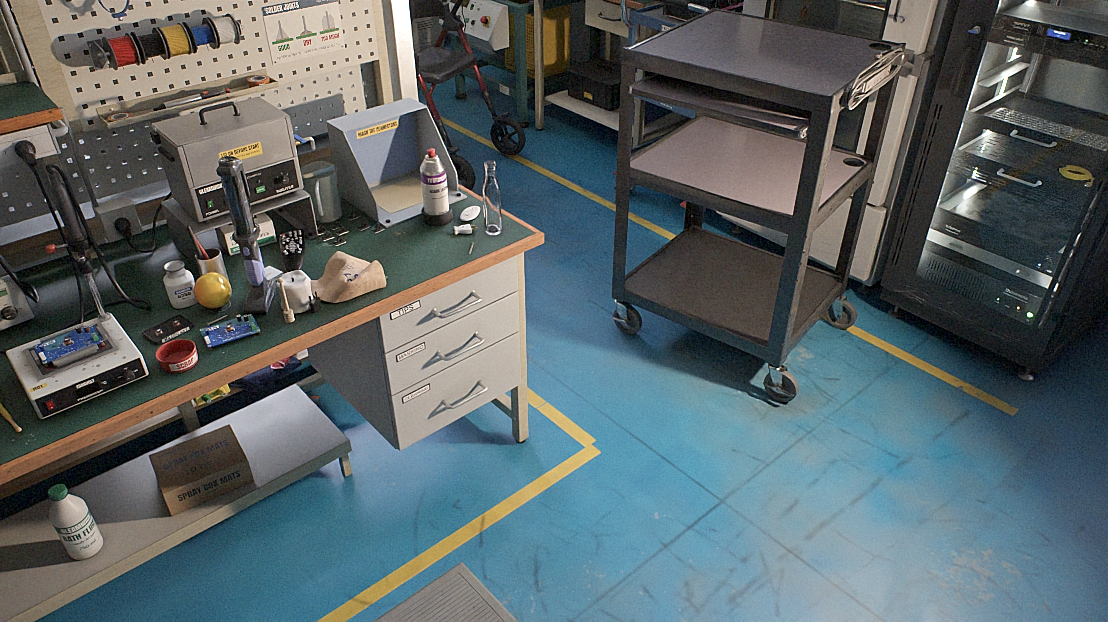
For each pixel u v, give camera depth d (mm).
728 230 3674
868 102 2825
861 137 2897
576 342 2999
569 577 2166
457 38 4770
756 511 2351
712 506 2366
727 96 2389
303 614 2074
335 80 2300
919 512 2349
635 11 3472
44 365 1556
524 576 2169
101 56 1780
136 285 1900
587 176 4118
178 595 2119
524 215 3785
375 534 2281
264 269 1936
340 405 2717
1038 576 2171
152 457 2211
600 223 3725
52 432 1502
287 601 2105
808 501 2382
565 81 4680
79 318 1781
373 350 2005
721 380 2825
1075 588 2141
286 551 2234
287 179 1963
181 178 1844
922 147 2710
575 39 4949
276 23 2061
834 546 2250
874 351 2959
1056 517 2335
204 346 1712
